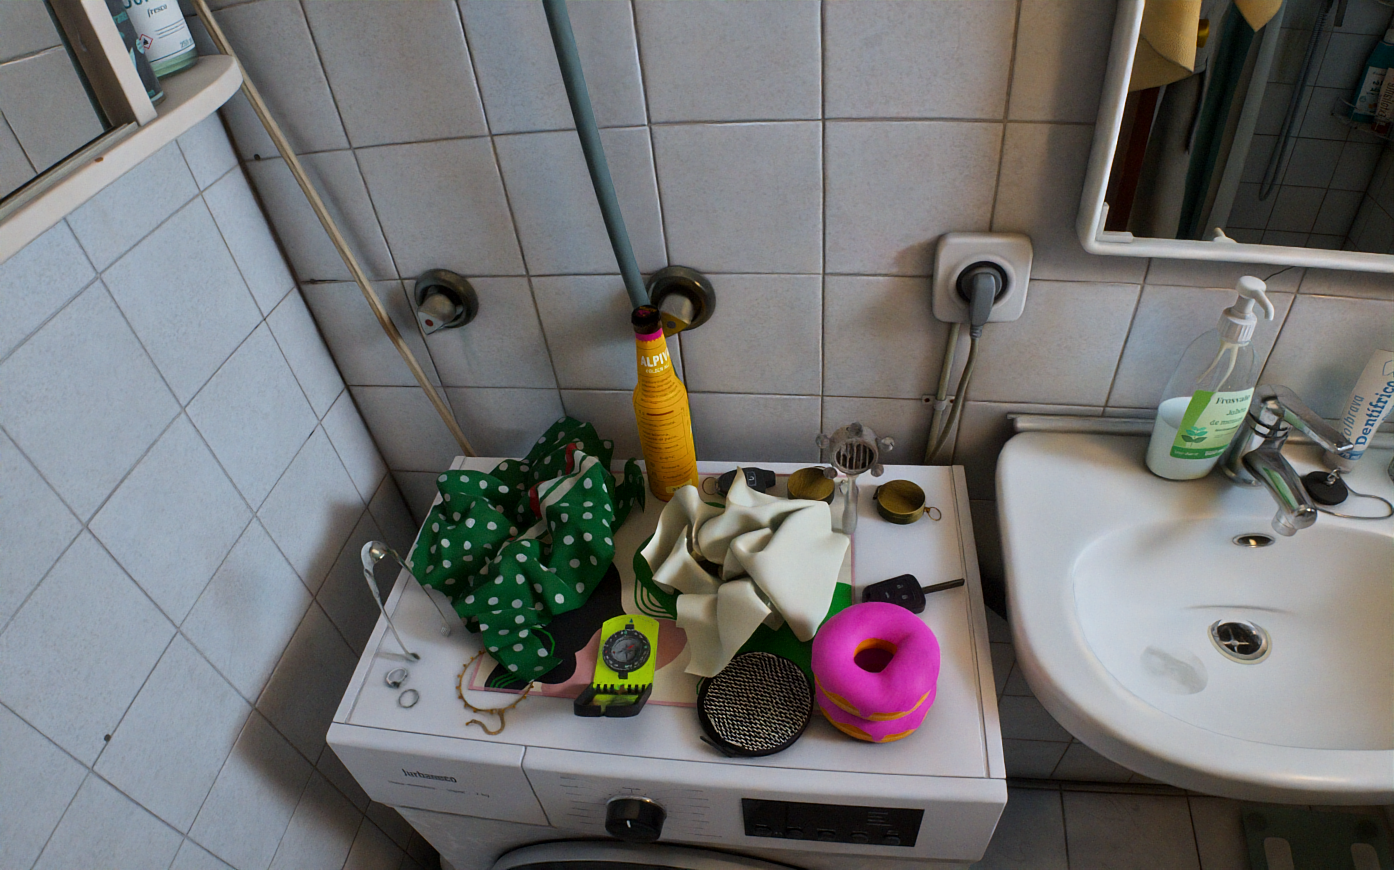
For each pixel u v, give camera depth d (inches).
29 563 21.47
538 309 32.68
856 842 25.62
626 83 25.22
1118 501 28.74
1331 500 27.04
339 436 37.51
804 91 24.47
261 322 31.62
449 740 26.33
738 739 24.60
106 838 24.08
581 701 25.34
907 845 25.55
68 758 22.75
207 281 28.37
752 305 30.79
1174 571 29.28
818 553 27.98
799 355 32.12
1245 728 25.14
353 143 28.26
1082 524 28.16
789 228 28.13
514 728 26.44
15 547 20.98
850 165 26.02
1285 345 27.46
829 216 27.52
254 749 31.89
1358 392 26.40
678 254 29.70
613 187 26.61
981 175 25.39
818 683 24.25
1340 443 23.92
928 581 29.05
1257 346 27.76
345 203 30.27
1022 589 26.44
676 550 28.50
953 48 22.66
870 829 25.06
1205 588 29.32
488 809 28.32
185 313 27.40
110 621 24.59
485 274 31.77
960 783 23.46
